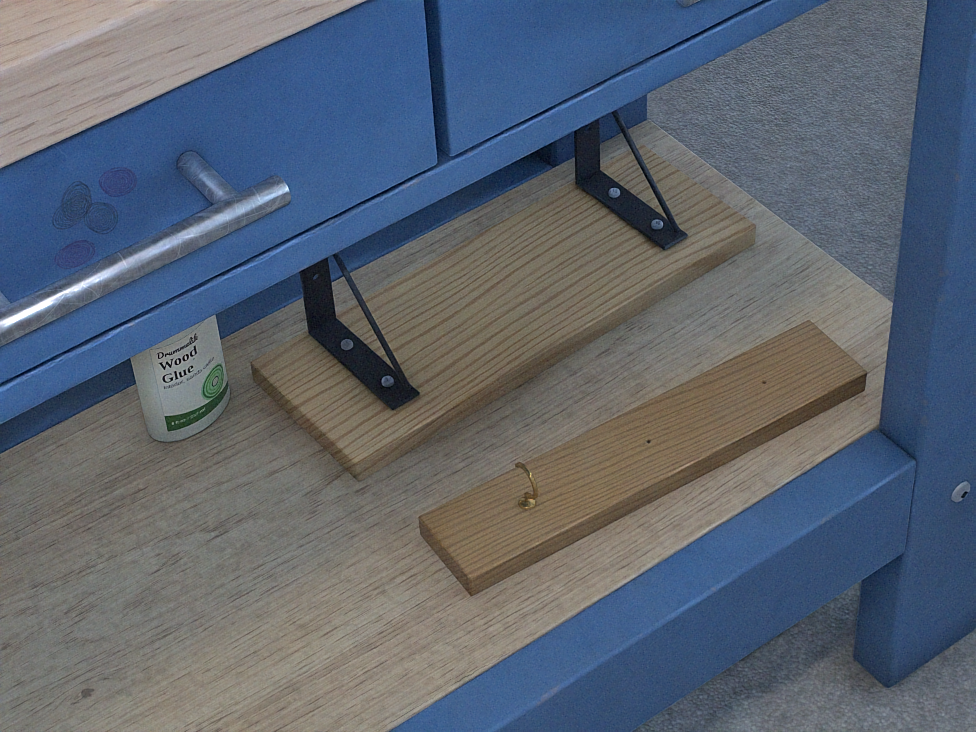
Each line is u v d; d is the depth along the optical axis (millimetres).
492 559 1278
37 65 711
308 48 836
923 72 1163
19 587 1305
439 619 1271
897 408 1334
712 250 1462
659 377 1404
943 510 1402
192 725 1226
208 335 1350
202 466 1368
